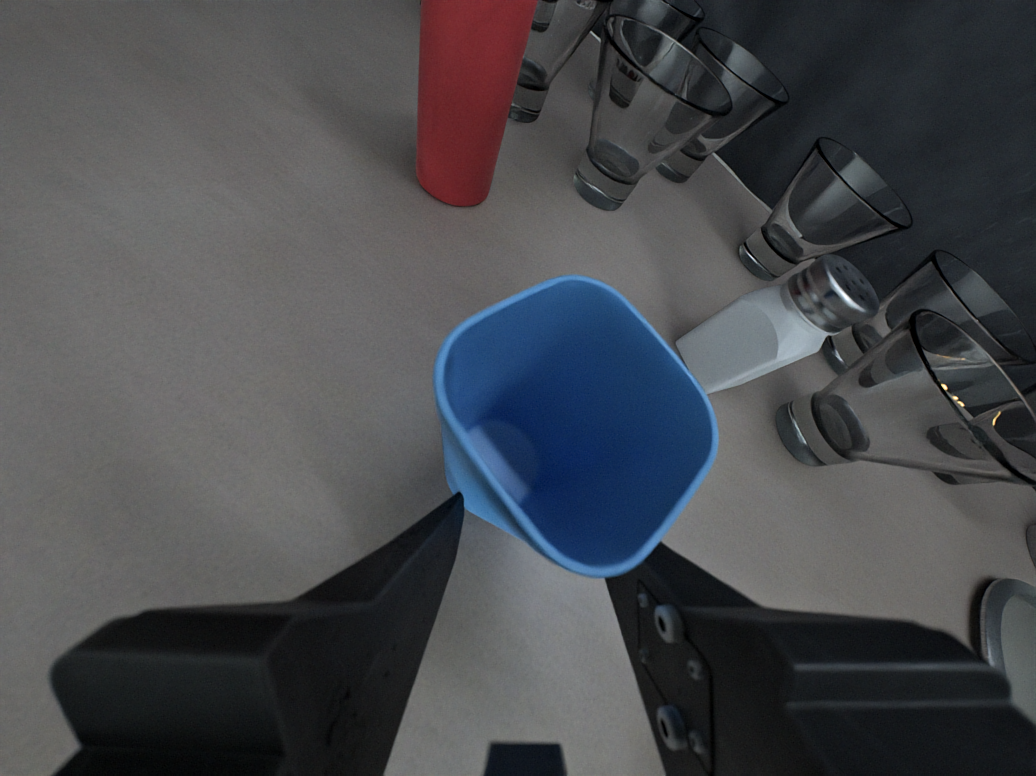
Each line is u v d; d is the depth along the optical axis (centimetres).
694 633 5.8
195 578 11.1
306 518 12.8
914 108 29.5
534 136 29.3
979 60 26.0
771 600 18.3
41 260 13.2
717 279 29.9
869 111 31.3
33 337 12.2
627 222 28.7
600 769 12.7
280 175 18.8
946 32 26.3
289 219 17.8
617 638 14.9
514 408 15.7
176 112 18.1
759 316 18.6
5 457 10.7
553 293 9.0
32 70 16.3
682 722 6.2
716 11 35.1
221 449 12.8
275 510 12.6
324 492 13.4
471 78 15.8
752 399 24.8
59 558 10.2
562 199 26.9
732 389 24.4
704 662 5.5
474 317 7.3
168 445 12.3
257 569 11.8
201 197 16.6
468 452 6.1
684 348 23.5
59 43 17.4
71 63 17.2
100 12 19.1
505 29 14.5
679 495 7.4
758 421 24.0
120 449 11.8
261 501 12.6
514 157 27.0
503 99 17.4
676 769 6.4
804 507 22.1
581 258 24.7
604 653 14.4
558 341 11.3
